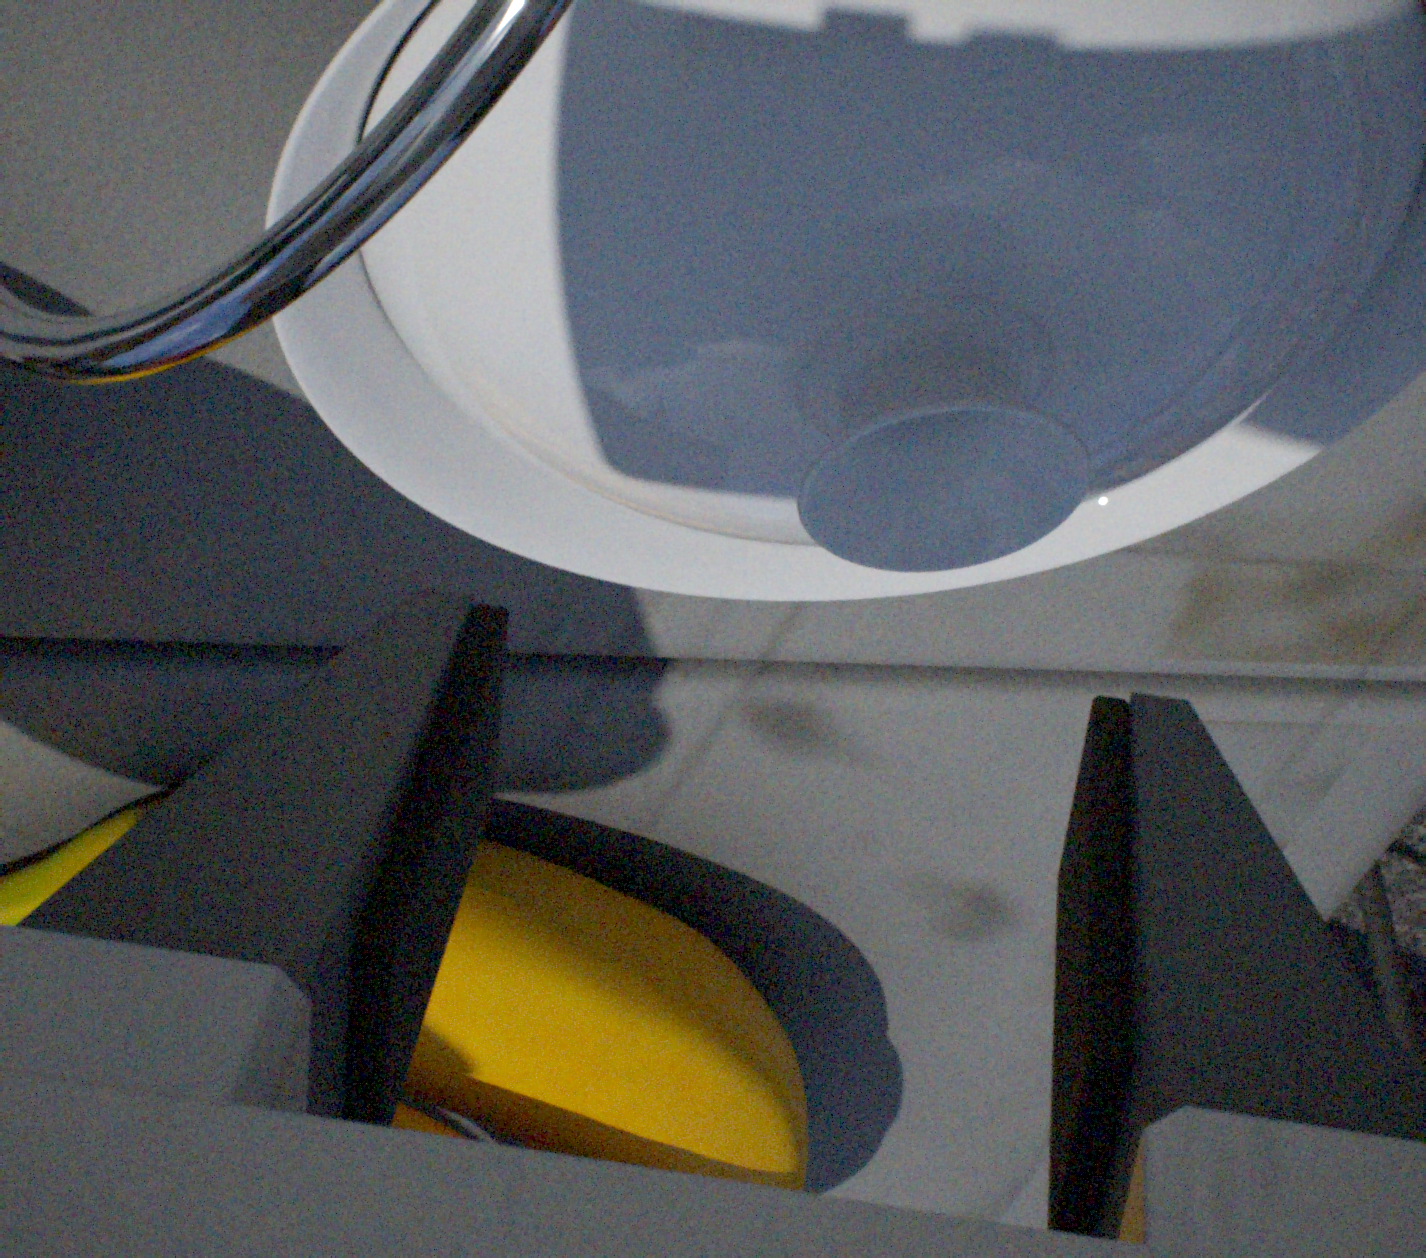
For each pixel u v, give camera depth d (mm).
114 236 303
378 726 154
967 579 283
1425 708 411
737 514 254
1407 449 357
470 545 356
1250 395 251
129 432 331
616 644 377
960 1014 481
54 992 123
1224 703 405
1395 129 233
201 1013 123
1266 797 428
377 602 364
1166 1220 119
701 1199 105
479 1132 502
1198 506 277
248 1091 120
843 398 233
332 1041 141
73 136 291
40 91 285
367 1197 104
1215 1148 122
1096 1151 143
